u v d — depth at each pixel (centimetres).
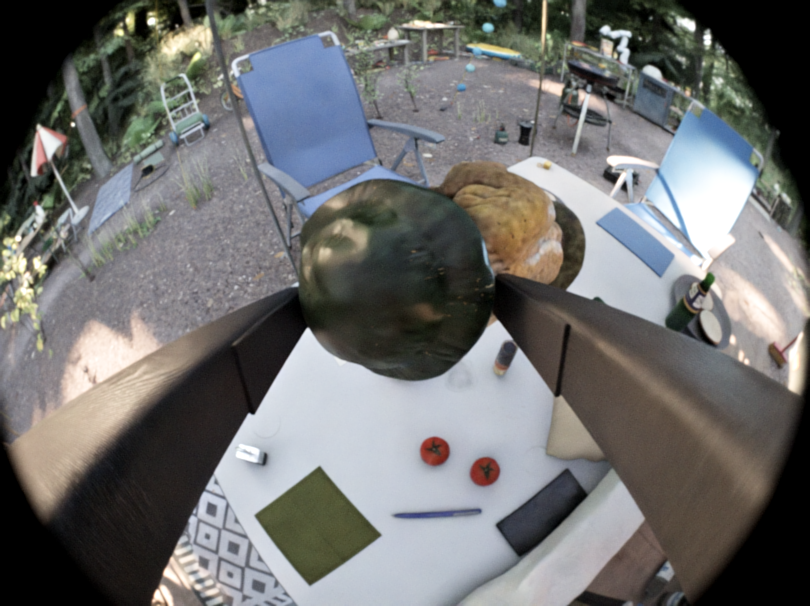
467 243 7.1
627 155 245.9
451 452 49.5
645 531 79.4
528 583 28.6
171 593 69.8
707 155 89.9
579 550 29.6
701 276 67.0
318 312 7.3
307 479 47.7
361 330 7.0
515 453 48.3
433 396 55.5
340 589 36.3
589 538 30.1
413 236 7.1
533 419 51.4
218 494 102.8
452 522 42.7
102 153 337.2
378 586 36.7
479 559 38.4
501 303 9.0
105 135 467.1
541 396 53.7
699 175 99.2
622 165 107.7
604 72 180.4
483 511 43.2
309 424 53.6
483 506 43.7
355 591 36.2
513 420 51.7
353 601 35.0
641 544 76.4
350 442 51.5
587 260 71.9
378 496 45.9
